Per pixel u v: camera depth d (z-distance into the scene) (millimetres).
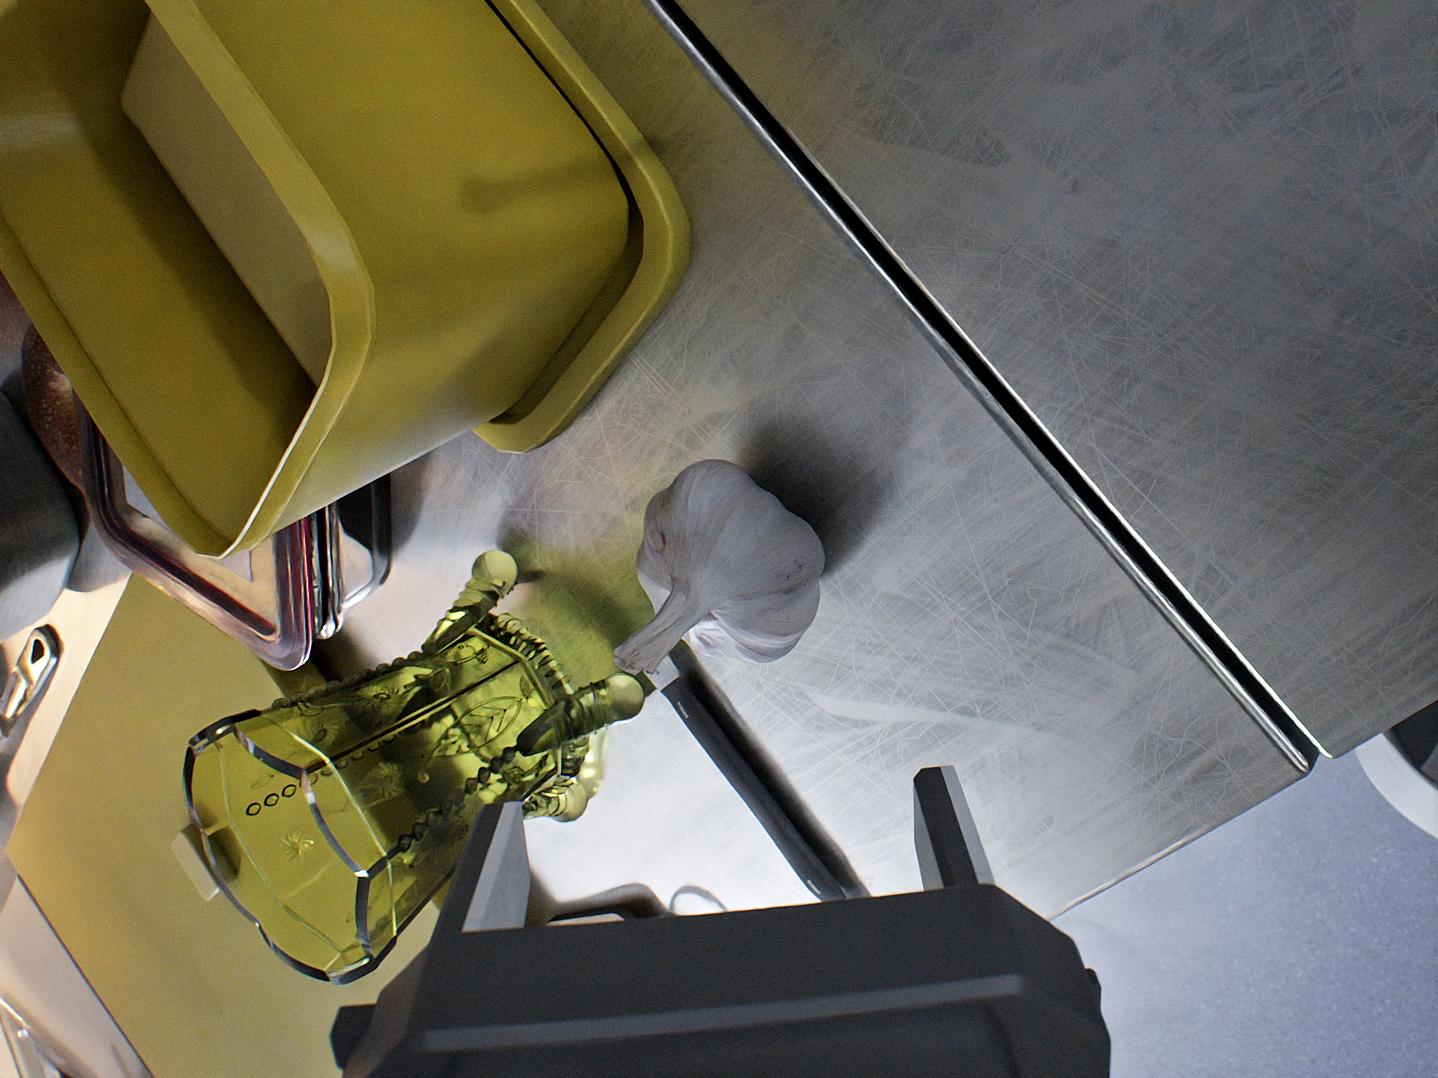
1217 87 311
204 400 383
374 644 522
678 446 416
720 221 388
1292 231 311
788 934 197
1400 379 306
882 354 372
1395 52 291
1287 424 322
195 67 297
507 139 360
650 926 198
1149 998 1511
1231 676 346
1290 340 317
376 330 301
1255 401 324
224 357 396
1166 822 364
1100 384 343
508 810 252
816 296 378
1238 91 309
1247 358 323
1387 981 1360
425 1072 173
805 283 379
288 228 377
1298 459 322
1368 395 311
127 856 649
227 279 415
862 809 416
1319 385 316
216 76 299
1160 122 319
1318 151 304
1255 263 316
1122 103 323
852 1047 178
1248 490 330
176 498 356
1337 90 298
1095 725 367
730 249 388
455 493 474
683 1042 177
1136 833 369
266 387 399
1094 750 369
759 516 373
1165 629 350
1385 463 312
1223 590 340
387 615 512
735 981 187
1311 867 1372
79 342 368
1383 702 326
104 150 413
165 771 598
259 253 386
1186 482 338
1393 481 313
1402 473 311
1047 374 349
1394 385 307
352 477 361
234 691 544
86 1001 776
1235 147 312
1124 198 328
